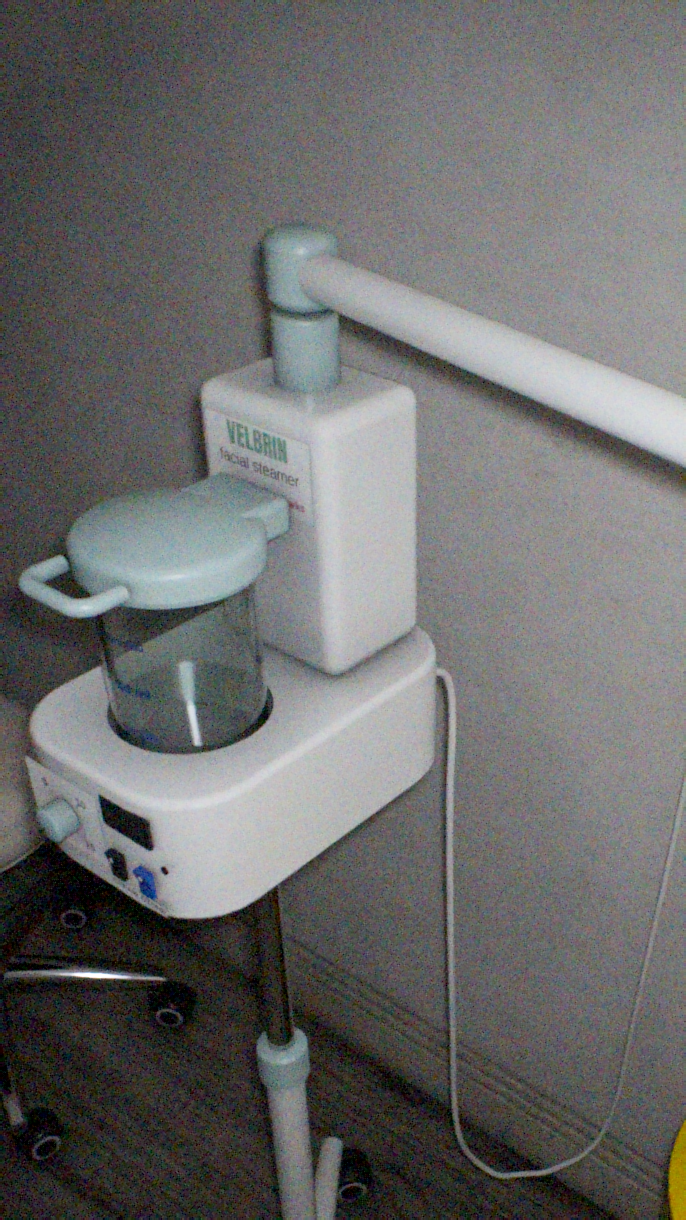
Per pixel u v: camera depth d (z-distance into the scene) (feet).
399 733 2.667
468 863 4.443
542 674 3.740
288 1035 3.295
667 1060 4.311
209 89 3.395
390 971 5.146
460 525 3.639
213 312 3.824
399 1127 5.220
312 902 5.252
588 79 2.732
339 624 2.499
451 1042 4.006
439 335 1.966
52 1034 5.534
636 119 2.712
